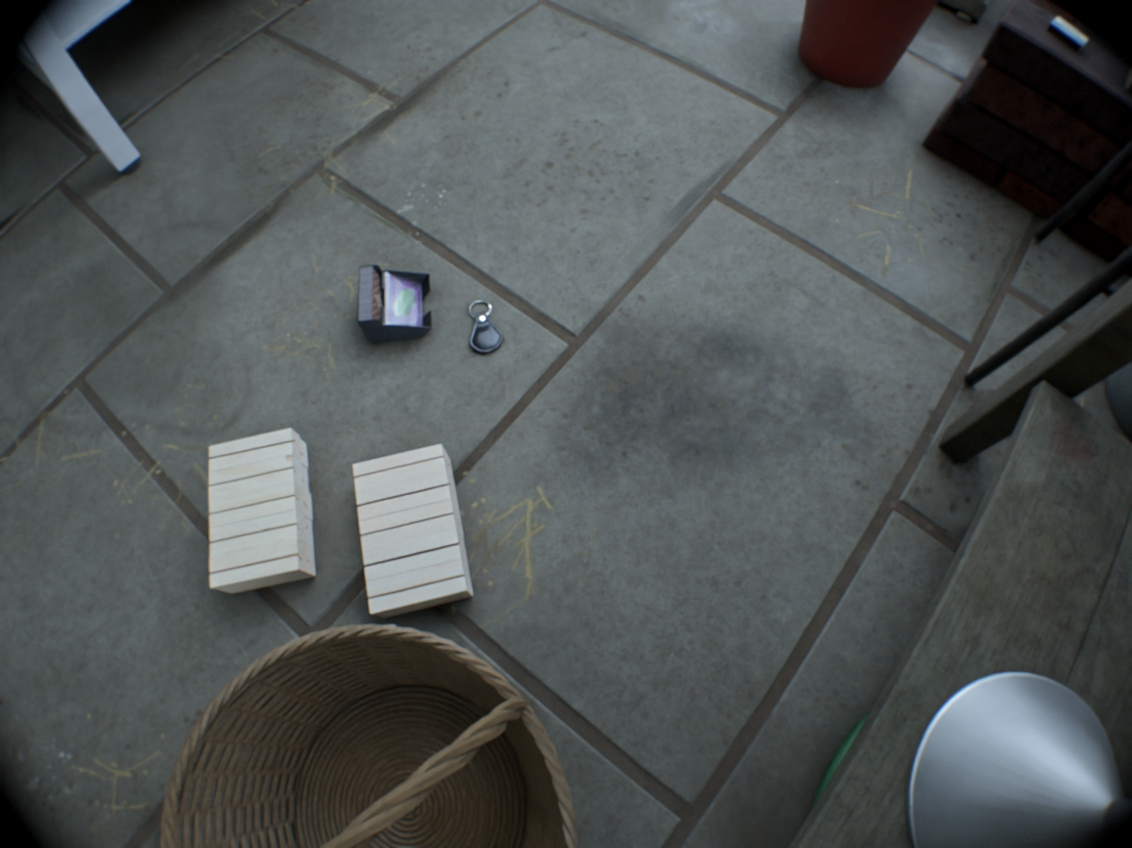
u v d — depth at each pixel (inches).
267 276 31.85
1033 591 17.32
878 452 27.59
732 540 26.07
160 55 40.34
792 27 40.08
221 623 24.78
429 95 37.23
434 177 34.37
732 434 27.99
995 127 31.00
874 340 29.93
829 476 27.16
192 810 17.39
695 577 25.47
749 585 25.32
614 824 21.85
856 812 15.14
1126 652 16.44
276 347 29.93
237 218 33.55
